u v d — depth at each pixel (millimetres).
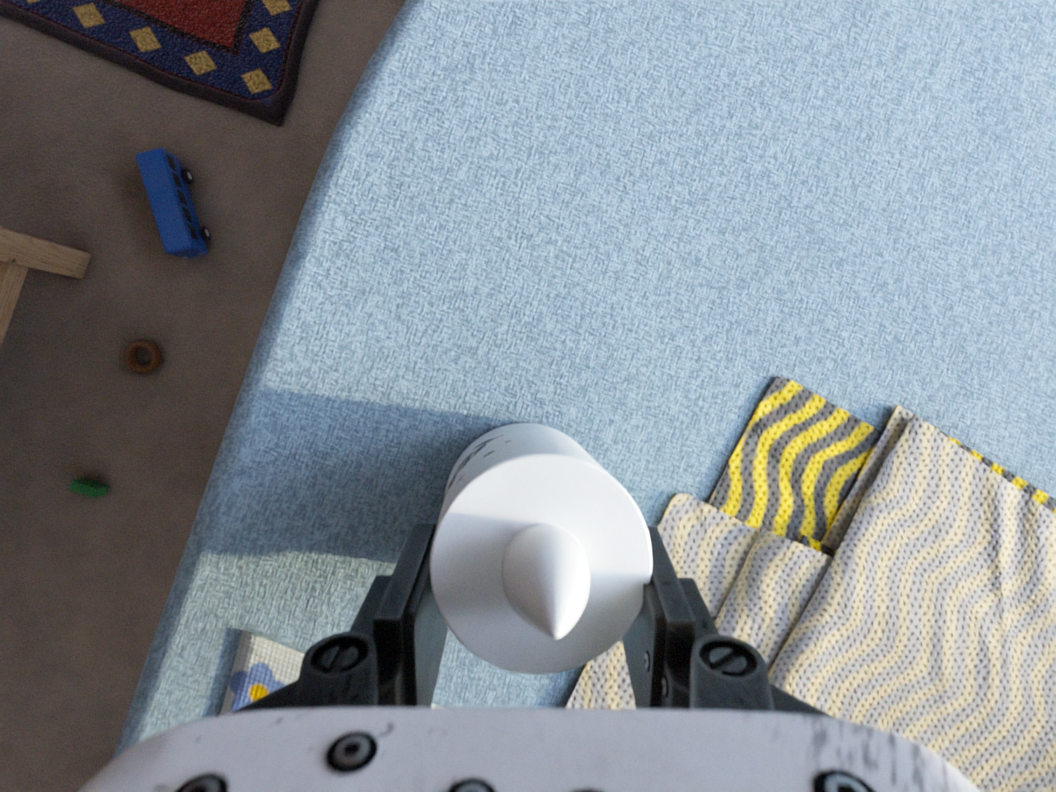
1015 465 190
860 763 64
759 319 182
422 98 171
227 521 170
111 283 994
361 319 172
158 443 1008
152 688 171
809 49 181
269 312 172
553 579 99
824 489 184
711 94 179
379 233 172
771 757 65
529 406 177
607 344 178
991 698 182
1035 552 187
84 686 1009
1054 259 190
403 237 172
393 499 174
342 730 68
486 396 176
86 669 1008
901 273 185
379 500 174
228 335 1012
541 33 174
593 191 176
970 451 186
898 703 180
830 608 176
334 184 170
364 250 171
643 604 120
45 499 995
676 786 61
